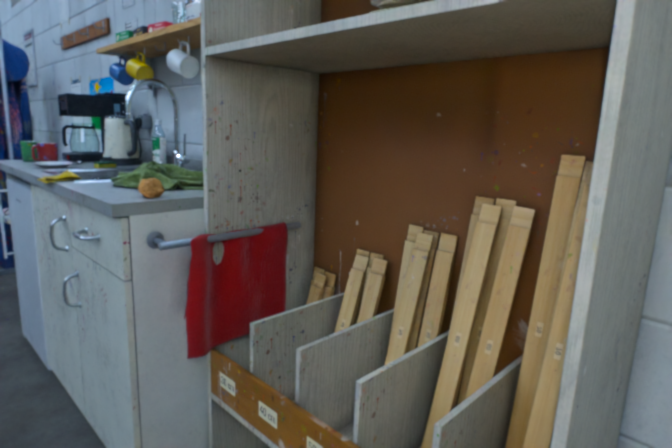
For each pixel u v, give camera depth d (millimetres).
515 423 925
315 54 1002
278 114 1252
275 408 1026
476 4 586
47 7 3251
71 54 2984
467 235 1048
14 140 3190
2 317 2493
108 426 1327
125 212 1064
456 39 793
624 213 585
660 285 810
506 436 957
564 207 864
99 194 1176
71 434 1575
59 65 3197
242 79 1152
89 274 1286
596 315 567
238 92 1150
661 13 554
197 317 1123
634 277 710
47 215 1557
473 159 1016
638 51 504
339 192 1328
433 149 1087
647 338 834
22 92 3150
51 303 1665
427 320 1086
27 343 2212
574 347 548
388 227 1212
